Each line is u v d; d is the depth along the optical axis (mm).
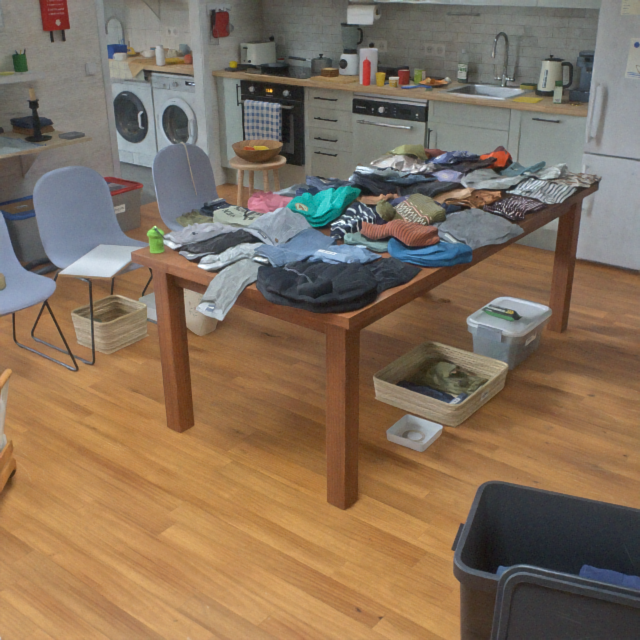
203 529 2759
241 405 3515
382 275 2701
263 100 6254
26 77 5020
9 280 3624
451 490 2949
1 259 3696
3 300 3407
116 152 5940
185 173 4461
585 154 4821
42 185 3834
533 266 5039
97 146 5811
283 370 3807
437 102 5390
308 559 2619
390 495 2924
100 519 2813
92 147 5780
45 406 3520
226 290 2686
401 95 5494
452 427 3340
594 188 3868
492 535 2436
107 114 5802
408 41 6023
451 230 3085
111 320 4243
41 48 5286
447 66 5895
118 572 2571
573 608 1946
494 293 4646
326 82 5855
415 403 3405
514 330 3682
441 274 2868
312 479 3017
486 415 3424
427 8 5845
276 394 3601
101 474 3056
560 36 5330
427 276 2791
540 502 2347
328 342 2625
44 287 3528
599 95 4657
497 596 2004
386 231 2987
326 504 2880
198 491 2955
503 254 5243
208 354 3965
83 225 4026
